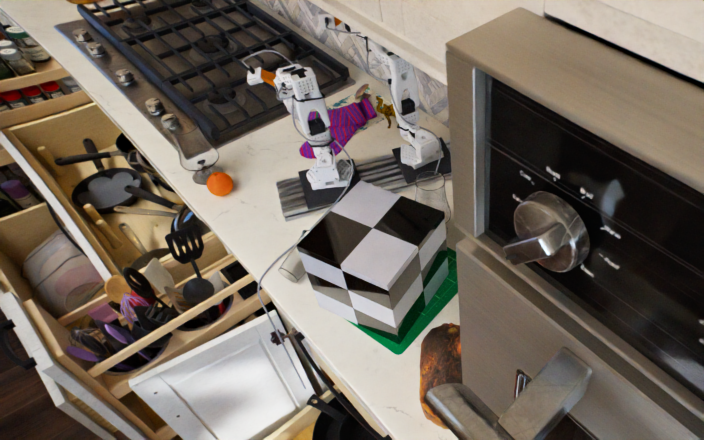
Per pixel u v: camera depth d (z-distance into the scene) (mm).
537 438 289
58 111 2058
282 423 1686
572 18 247
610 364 289
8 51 1928
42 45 1788
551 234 233
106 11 1839
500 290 333
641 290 243
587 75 226
